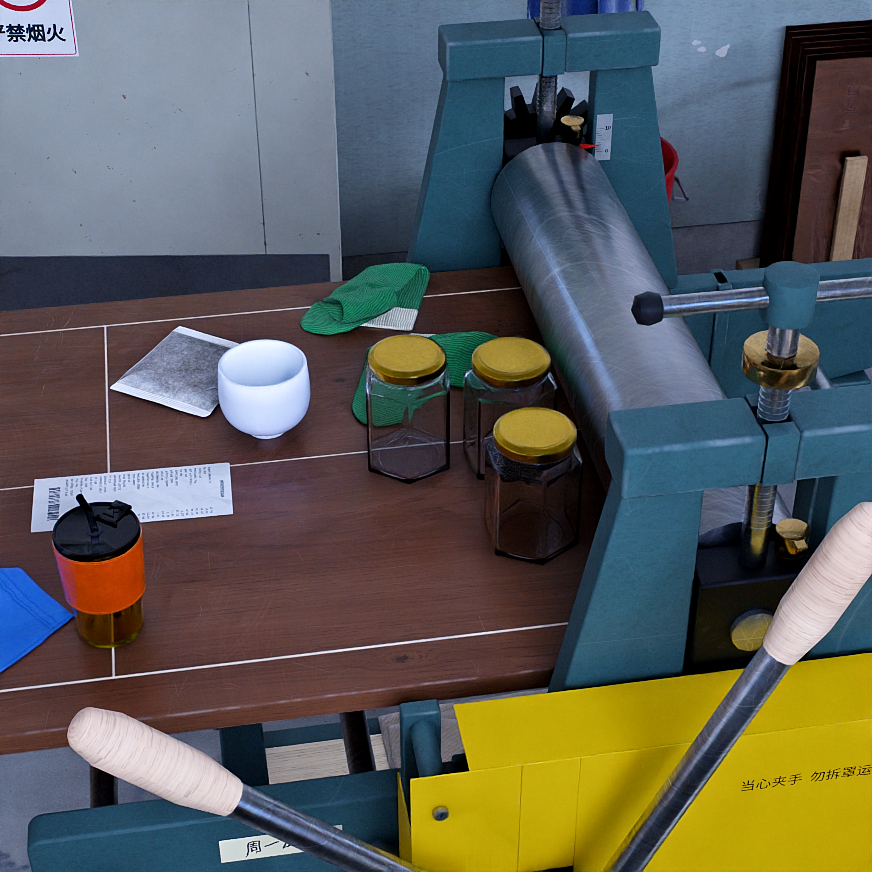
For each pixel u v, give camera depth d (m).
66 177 2.864
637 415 1.095
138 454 1.463
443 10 2.952
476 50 1.590
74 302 3.009
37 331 1.623
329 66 2.751
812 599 0.977
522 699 1.168
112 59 2.739
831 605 0.975
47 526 1.382
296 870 1.257
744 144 3.212
